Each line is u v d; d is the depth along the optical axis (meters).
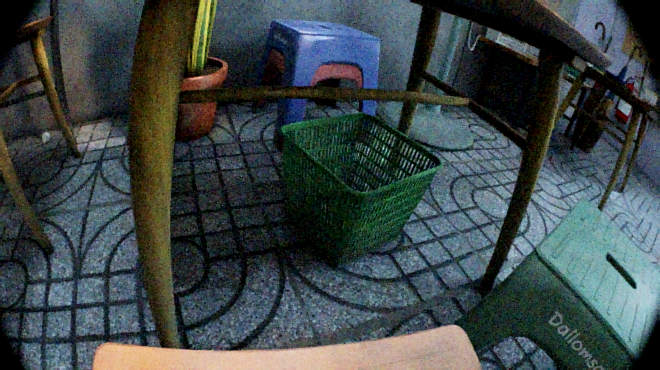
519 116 1.244
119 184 0.646
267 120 0.993
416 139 1.023
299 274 0.549
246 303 0.483
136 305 0.429
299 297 0.511
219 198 0.670
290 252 0.586
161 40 0.169
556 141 1.439
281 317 0.474
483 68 1.416
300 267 0.562
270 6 0.896
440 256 0.633
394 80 1.280
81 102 0.807
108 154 0.730
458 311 0.525
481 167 0.986
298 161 0.525
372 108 0.909
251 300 0.489
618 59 1.666
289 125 0.553
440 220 0.728
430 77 0.605
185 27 0.176
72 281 0.420
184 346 0.398
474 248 0.667
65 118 0.606
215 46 0.917
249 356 0.157
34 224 0.400
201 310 0.455
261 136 0.906
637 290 0.227
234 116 0.987
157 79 0.183
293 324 0.468
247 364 0.152
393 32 1.123
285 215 0.659
